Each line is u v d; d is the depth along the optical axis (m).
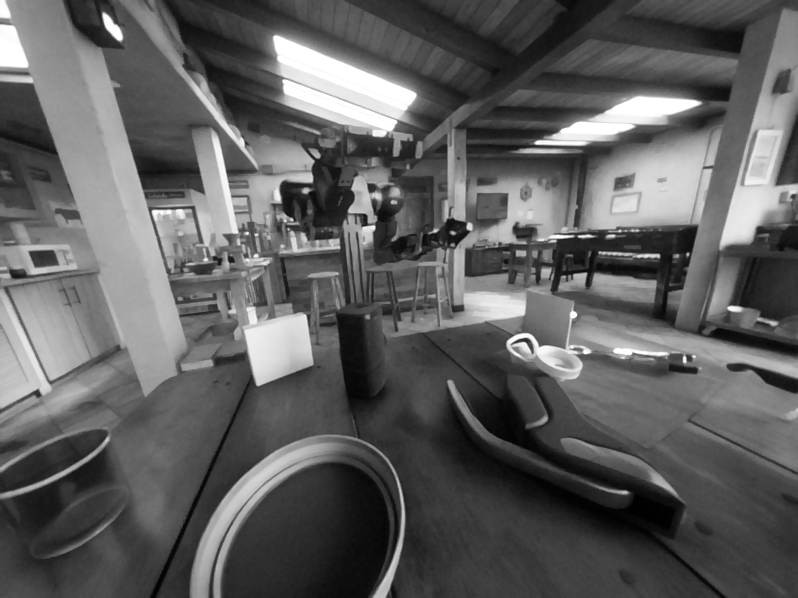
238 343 1.679
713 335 2.205
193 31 2.493
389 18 1.819
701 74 2.646
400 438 0.353
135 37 1.454
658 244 2.553
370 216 0.830
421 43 2.145
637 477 0.228
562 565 0.212
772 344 1.996
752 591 0.190
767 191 2.057
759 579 0.196
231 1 2.037
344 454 0.321
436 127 3.289
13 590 0.221
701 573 0.202
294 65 2.828
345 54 2.314
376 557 0.224
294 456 0.315
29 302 1.965
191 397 0.485
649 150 4.565
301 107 3.407
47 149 2.873
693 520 0.237
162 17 2.106
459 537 0.236
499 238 5.852
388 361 0.567
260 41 2.505
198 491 0.298
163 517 0.272
